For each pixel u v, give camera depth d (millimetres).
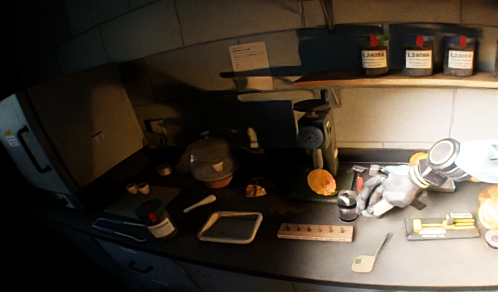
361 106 950
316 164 936
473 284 522
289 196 869
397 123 967
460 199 809
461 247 629
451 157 467
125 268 941
